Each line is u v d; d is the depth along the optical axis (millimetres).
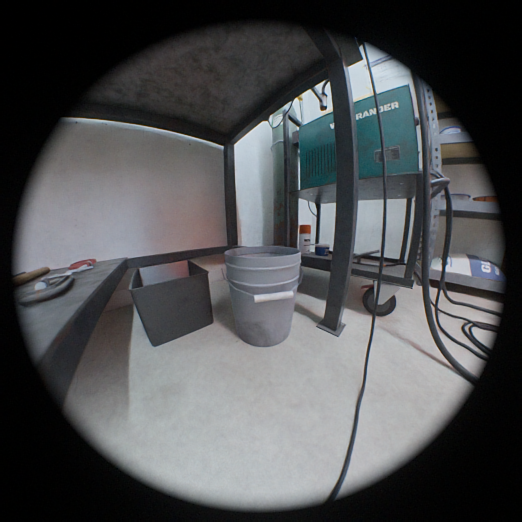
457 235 639
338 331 402
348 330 408
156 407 193
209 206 768
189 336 403
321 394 229
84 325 121
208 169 715
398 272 488
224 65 263
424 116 193
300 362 313
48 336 67
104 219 451
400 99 262
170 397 218
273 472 115
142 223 561
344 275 359
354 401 203
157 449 128
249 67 277
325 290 718
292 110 671
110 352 296
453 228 653
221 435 165
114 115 315
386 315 456
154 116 408
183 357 323
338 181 320
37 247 287
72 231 373
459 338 261
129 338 363
